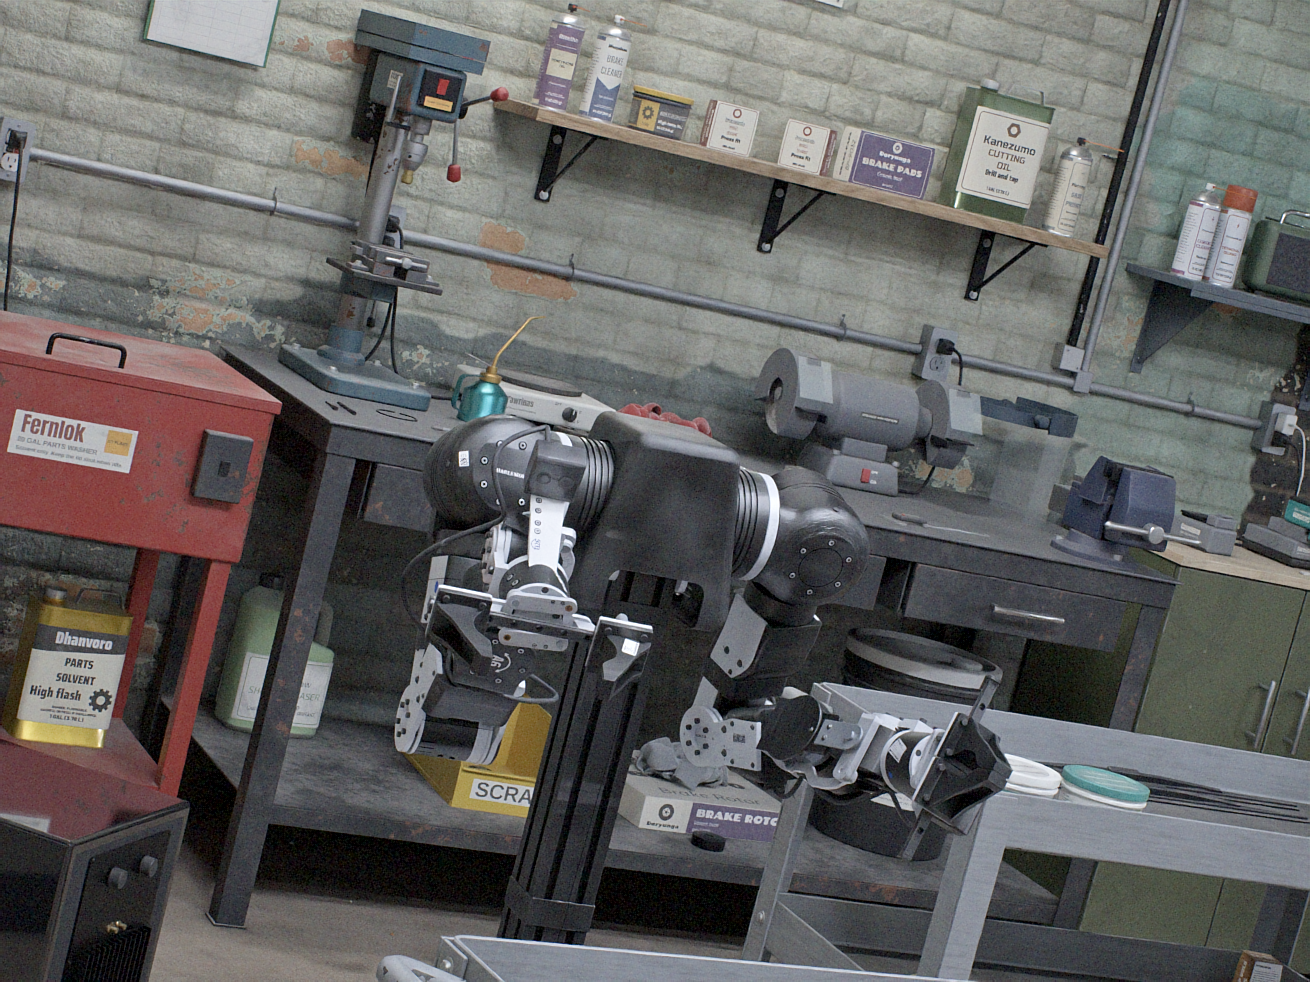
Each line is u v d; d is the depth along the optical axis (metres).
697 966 2.371
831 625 6.184
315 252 5.581
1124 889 6.029
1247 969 4.000
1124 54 6.153
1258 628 6.012
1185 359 6.372
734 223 5.895
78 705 5.146
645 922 5.713
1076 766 3.591
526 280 5.752
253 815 5.021
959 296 6.126
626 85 5.744
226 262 5.516
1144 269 6.195
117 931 4.011
